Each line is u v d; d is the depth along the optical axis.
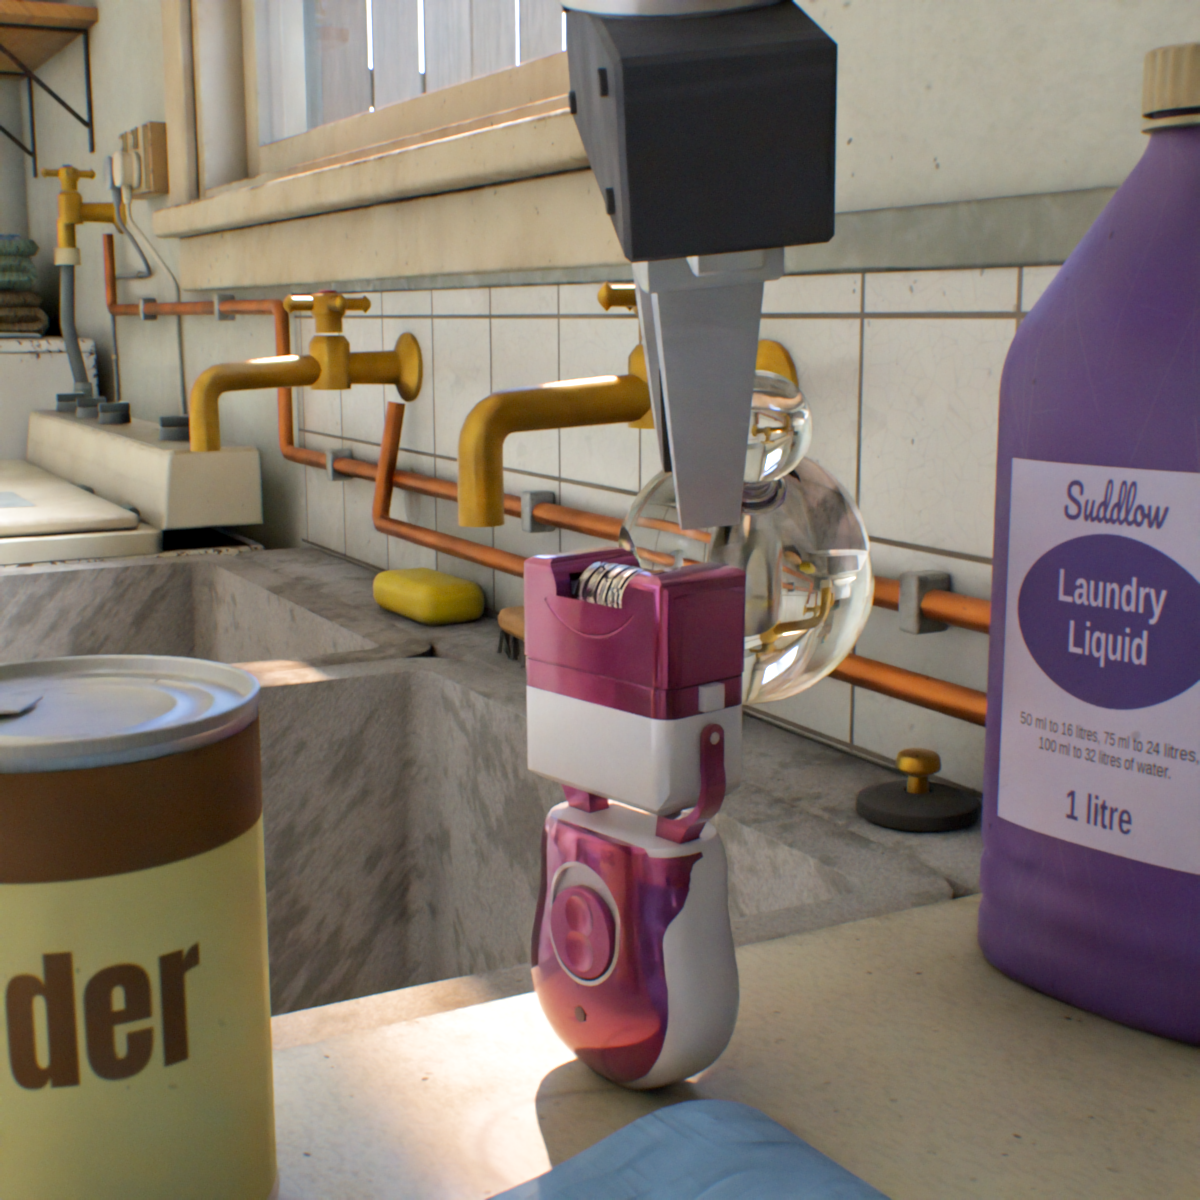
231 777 0.334
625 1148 0.364
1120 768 0.445
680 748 0.387
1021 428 0.462
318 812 1.004
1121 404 0.432
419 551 1.317
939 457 0.742
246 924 0.343
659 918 0.396
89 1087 0.319
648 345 0.442
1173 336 0.421
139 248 2.033
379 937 1.032
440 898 1.020
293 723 0.991
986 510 0.717
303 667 1.029
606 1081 0.426
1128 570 0.436
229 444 1.601
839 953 0.511
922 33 0.740
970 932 0.527
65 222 2.148
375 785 1.020
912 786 0.714
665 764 0.386
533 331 1.100
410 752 1.029
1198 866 0.433
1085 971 0.461
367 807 1.019
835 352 0.804
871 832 0.698
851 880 0.643
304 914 1.006
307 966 1.011
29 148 2.763
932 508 0.749
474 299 1.180
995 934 0.490
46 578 1.424
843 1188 0.353
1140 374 0.428
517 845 0.917
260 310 1.585
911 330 0.752
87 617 1.444
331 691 1.000
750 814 0.723
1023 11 0.683
